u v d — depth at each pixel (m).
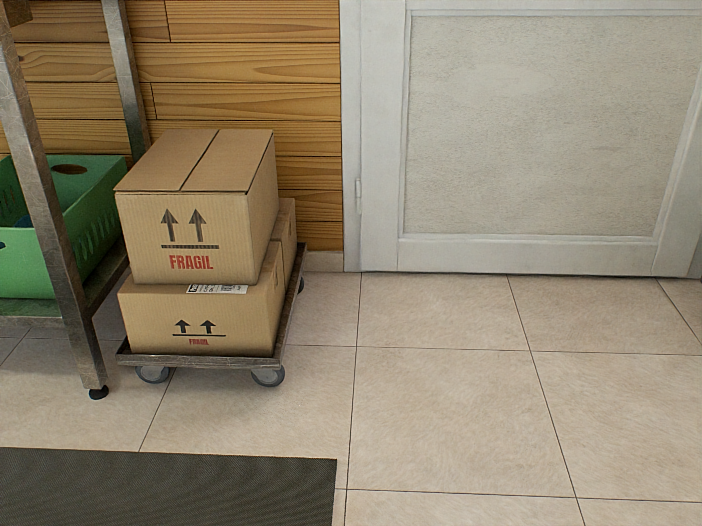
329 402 1.336
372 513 1.095
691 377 1.393
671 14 1.386
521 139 1.566
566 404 1.324
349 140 1.587
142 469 1.175
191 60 1.502
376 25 1.419
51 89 1.558
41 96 1.569
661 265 1.706
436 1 1.386
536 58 1.461
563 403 1.326
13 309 1.267
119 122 1.594
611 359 1.449
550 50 1.450
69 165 1.665
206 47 1.484
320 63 1.489
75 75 1.536
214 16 1.446
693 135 1.513
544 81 1.488
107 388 1.366
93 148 1.636
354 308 1.639
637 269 1.717
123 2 1.407
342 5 1.420
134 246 1.196
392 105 1.514
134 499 1.117
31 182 1.082
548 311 1.618
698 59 1.443
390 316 1.605
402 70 1.470
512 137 1.564
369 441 1.239
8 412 1.319
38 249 1.231
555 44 1.443
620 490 1.132
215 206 1.145
